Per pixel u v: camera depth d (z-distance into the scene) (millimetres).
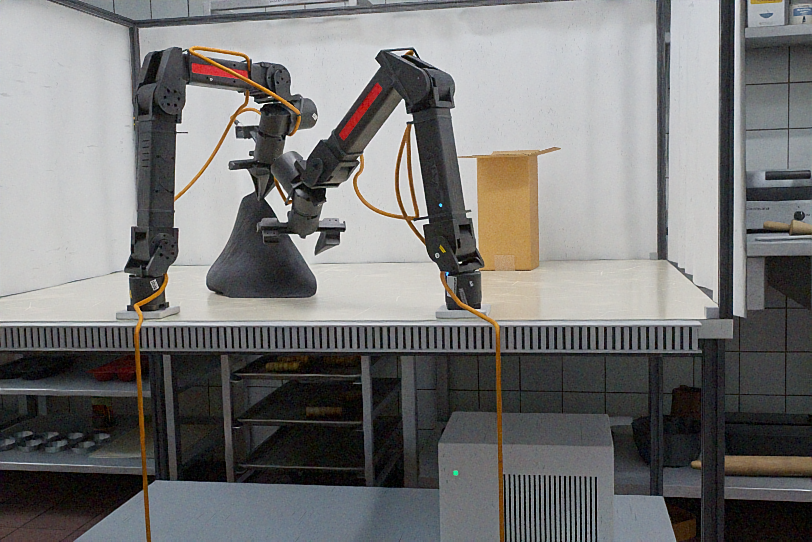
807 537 2649
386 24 2442
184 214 2595
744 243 1375
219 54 2527
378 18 2446
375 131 1596
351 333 1464
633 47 2338
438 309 1493
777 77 3006
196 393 3535
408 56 1548
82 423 3429
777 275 2865
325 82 2484
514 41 2381
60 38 2224
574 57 2363
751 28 2765
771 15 2848
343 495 2461
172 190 1605
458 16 2405
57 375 3121
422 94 1464
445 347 1436
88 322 1574
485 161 2173
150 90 1573
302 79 2489
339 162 1596
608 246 2398
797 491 2479
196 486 2571
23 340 1567
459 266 1460
